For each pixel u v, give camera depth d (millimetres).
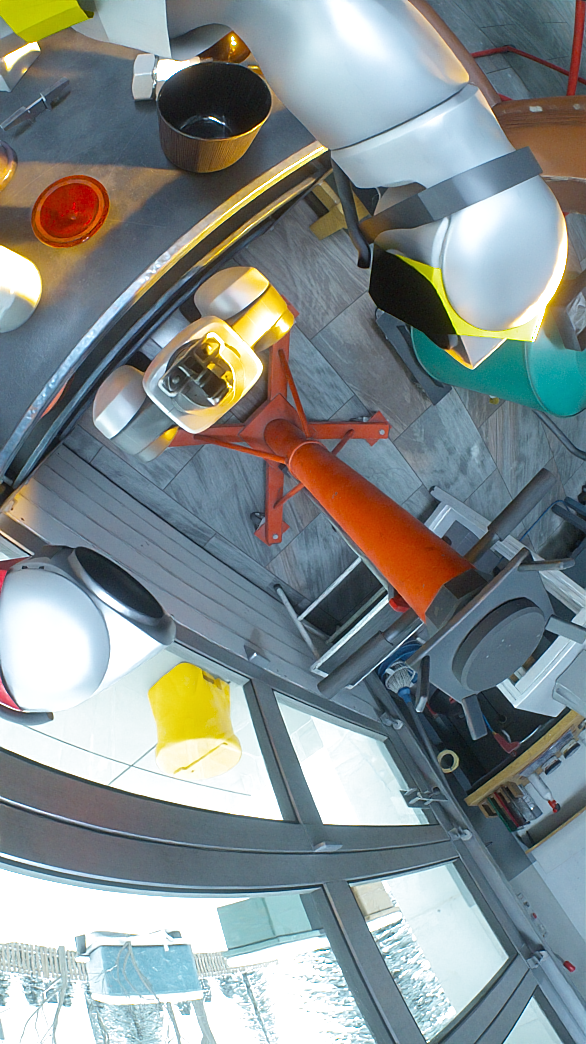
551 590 1386
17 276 207
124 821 377
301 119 88
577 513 2067
